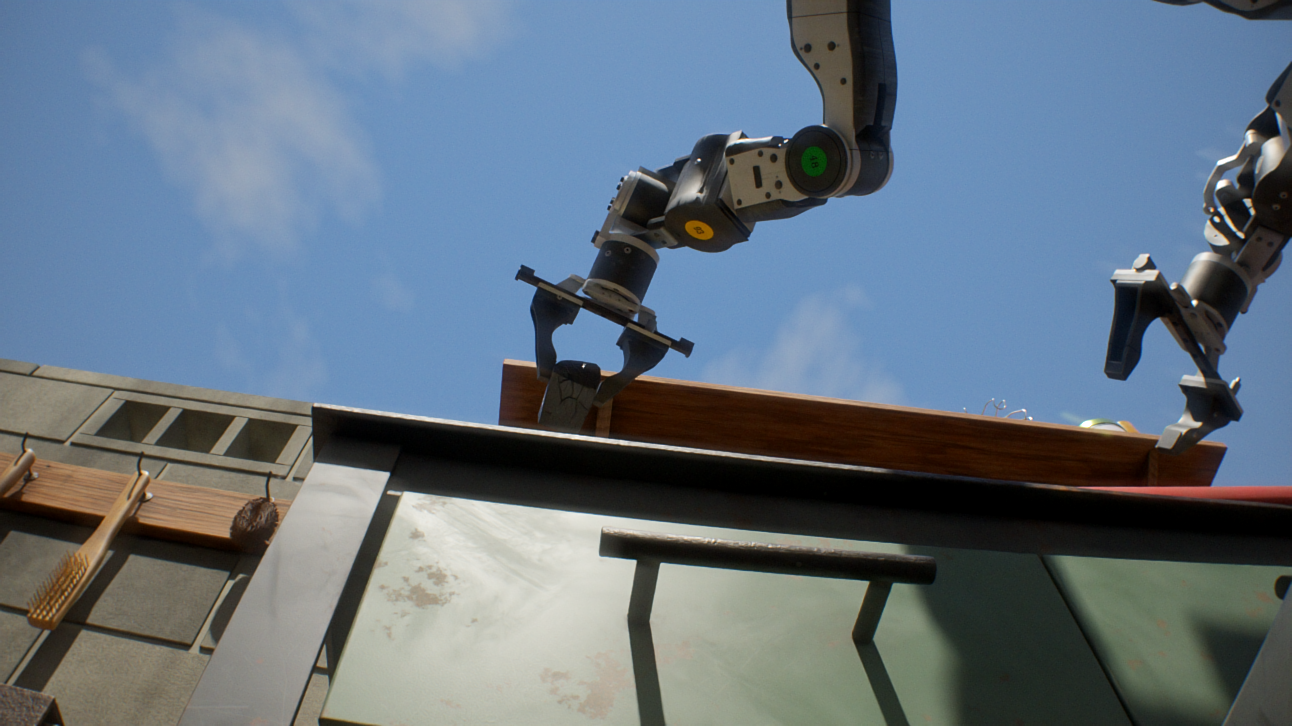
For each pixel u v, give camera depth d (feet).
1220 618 1.354
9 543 3.655
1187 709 1.151
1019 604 1.344
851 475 1.578
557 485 1.524
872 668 1.184
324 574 1.213
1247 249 2.172
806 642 1.218
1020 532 1.575
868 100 2.253
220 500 4.138
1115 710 1.143
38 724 0.939
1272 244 2.123
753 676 1.146
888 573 1.168
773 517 1.526
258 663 1.044
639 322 2.789
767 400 4.593
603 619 1.208
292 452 4.731
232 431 4.812
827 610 1.285
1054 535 1.579
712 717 1.073
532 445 1.544
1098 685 1.188
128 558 3.753
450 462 1.538
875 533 1.520
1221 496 1.665
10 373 4.960
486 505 1.403
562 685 1.088
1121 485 4.867
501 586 1.238
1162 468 4.825
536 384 4.540
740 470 1.570
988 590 1.369
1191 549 1.584
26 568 3.543
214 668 1.021
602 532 1.149
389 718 0.996
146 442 4.573
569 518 1.404
